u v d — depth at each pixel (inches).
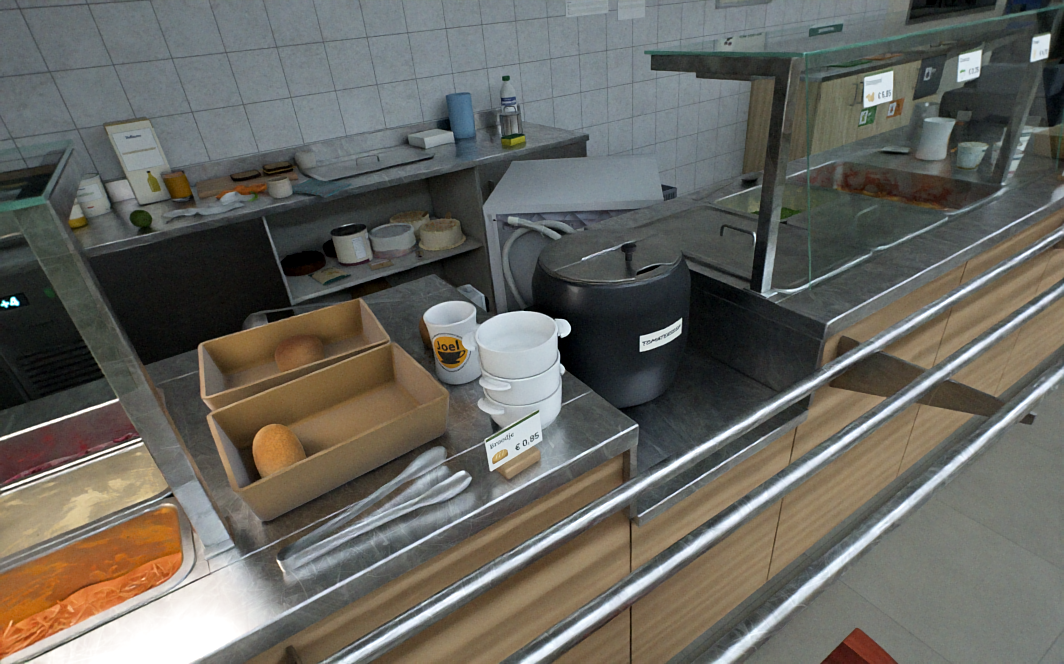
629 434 33.17
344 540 27.15
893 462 64.84
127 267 75.21
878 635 56.78
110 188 89.58
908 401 36.22
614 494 31.13
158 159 86.35
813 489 54.57
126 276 75.54
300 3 94.52
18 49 78.72
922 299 51.09
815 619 58.73
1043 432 79.07
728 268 50.03
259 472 30.64
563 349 44.22
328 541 26.72
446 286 52.28
